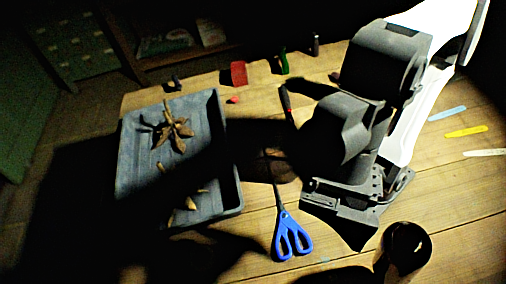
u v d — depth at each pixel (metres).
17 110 2.131
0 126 1.931
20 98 2.187
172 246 0.669
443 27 0.336
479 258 0.534
